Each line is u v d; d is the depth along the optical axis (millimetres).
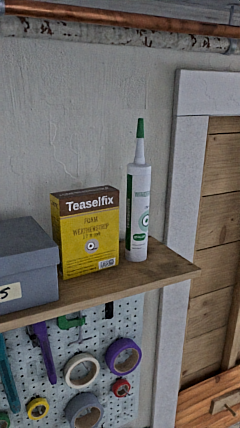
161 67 806
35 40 664
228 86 890
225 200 1154
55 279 633
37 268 603
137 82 792
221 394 1488
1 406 919
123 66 763
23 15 517
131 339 1047
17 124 703
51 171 773
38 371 935
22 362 899
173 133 874
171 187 925
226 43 765
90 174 820
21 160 733
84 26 617
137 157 720
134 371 1123
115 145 823
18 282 600
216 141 1044
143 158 722
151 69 796
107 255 757
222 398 1472
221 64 880
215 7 785
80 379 1003
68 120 749
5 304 604
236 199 1178
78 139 775
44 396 978
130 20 587
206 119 896
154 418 1280
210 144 1037
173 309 1107
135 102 807
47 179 775
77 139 774
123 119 809
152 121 847
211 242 1197
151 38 681
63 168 783
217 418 1548
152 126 852
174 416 1338
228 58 884
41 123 725
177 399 1342
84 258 727
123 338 1030
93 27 625
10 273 582
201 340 1379
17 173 739
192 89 843
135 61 772
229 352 1445
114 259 772
